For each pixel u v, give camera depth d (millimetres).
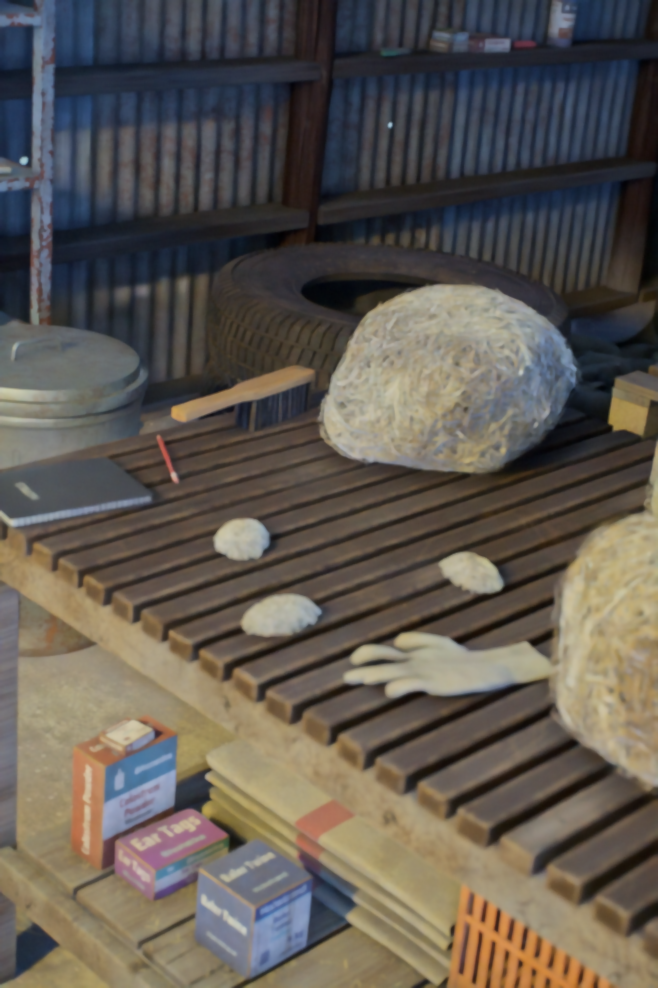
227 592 1944
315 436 2452
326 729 1684
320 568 2030
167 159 4693
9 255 4228
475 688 1748
